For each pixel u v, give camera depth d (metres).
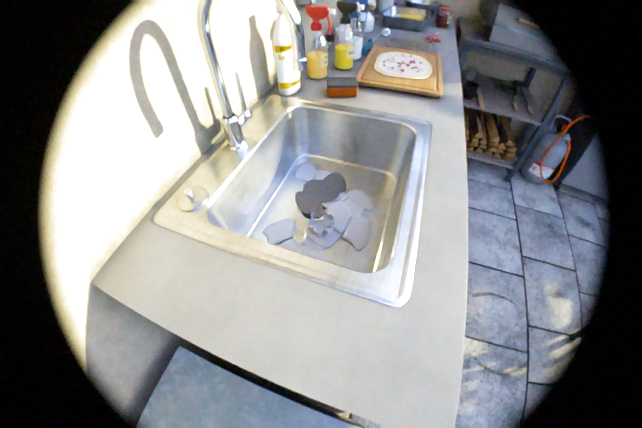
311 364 0.325
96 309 0.414
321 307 0.373
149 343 0.569
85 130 0.331
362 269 0.594
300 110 0.743
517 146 1.976
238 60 0.628
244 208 0.621
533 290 1.281
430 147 0.608
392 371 0.317
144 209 0.483
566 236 1.494
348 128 0.738
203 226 0.465
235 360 0.327
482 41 1.221
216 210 0.524
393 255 0.423
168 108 0.473
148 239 0.451
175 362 0.566
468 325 1.190
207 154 0.604
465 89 1.483
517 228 1.563
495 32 1.192
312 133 0.794
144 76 0.401
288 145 0.773
